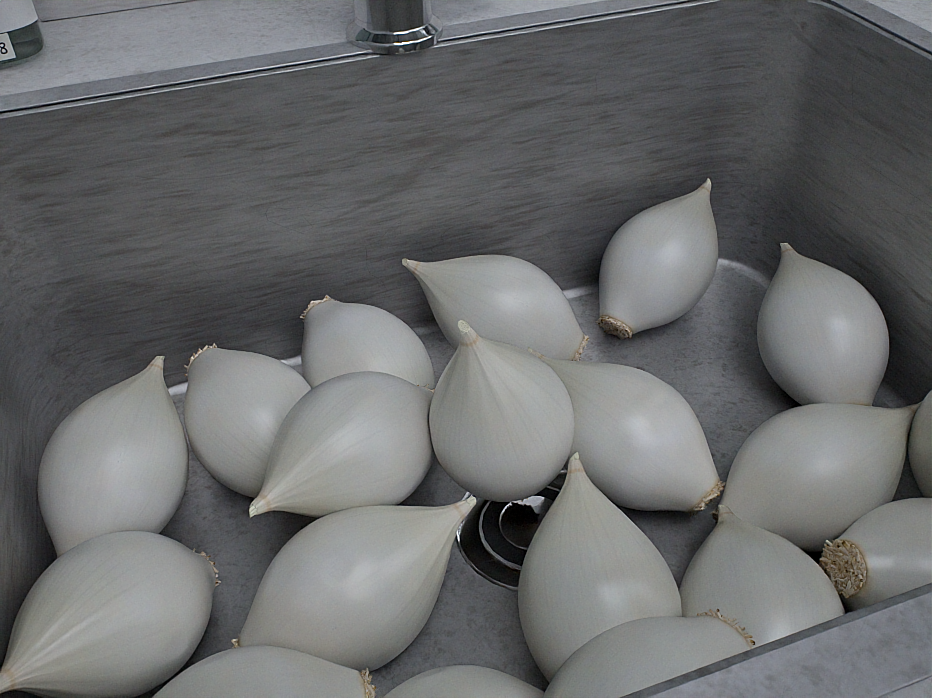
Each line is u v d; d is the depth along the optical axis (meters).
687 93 0.561
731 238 0.633
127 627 0.359
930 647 0.206
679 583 0.441
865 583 0.373
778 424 0.439
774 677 0.202
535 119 0.535
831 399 0.495
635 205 0.598
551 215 0.580
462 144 0.528
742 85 0.568
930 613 0.213
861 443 0.422
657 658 0.301
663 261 0.546
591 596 0.359
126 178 0.472
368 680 0.358
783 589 0.355
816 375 0.493
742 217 0.621
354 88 0.486
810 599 0.354
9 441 0.441
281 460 0.403
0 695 0.341
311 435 0.404
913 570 0.368
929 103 0.466
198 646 0.420
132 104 0.451
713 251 0.562
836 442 0.420
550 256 0.599
